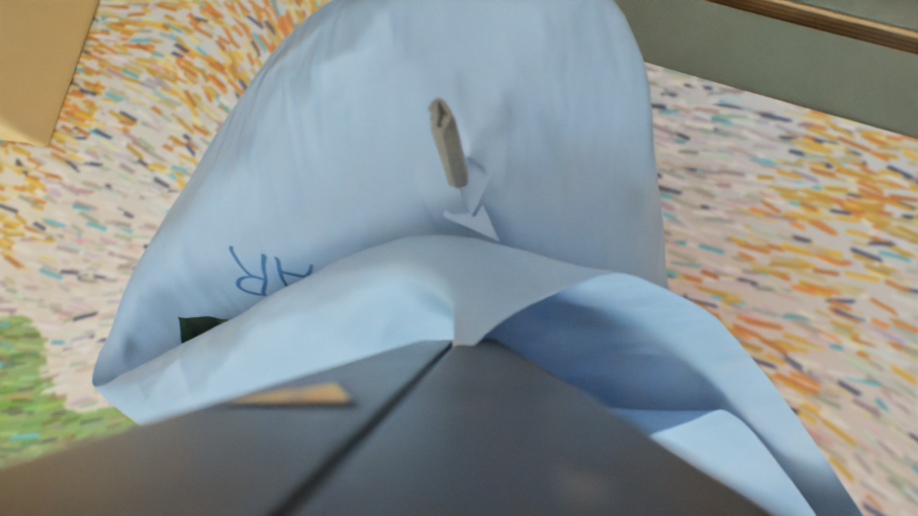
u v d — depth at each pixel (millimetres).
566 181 145
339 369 70
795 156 266
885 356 241
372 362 77
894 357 240
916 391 236
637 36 291
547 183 144
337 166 168
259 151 186
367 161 161
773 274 254
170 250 204
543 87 137
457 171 133
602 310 151
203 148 299
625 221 155
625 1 297
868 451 233
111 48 321
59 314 284
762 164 267
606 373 171
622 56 143
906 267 249
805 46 281
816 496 188
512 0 134
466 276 111
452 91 143
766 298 251
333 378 62
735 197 264
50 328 282
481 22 138
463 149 142
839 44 279
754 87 278
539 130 139
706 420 173
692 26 290
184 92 309
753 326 249
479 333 100
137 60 317
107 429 267
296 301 144
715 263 257
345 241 175
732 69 281
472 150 141
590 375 172
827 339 245
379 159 158
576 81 138
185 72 312
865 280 249
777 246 257
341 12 172
